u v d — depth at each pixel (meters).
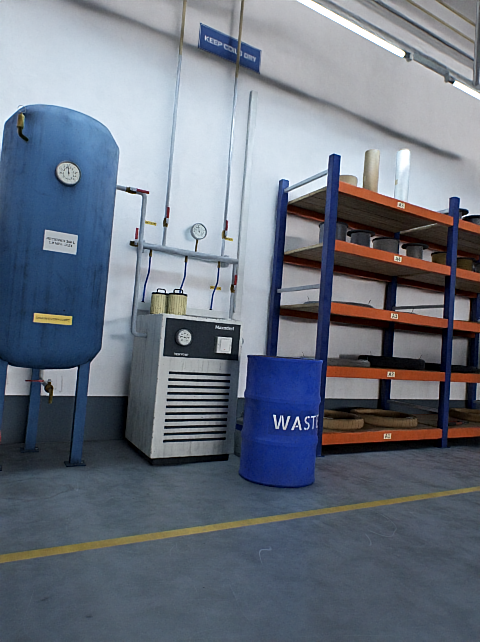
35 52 2.594
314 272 3.577
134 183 2.871
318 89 3.612
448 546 1.580
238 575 1.272
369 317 2.986
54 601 1.085
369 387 3.859
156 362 2.325
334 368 2.834
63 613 1.041
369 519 1.780
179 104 3.026
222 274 3.175
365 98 3.864
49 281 2.018
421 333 4.188
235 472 2.288
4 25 2.517
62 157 2.049
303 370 2.142
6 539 1.381
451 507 2.001
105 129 2.226
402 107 4.088
